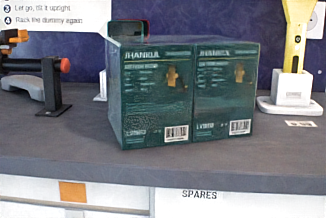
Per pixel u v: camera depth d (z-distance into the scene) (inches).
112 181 16.22
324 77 30.47
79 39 31.81
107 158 16.60
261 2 29.13
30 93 26.63
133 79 16.57
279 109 23.89
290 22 23.32
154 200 17.88
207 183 15.71
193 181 15.76
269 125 21.72
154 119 17.55
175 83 17.33
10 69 23.01
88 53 32.13
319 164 16.18
